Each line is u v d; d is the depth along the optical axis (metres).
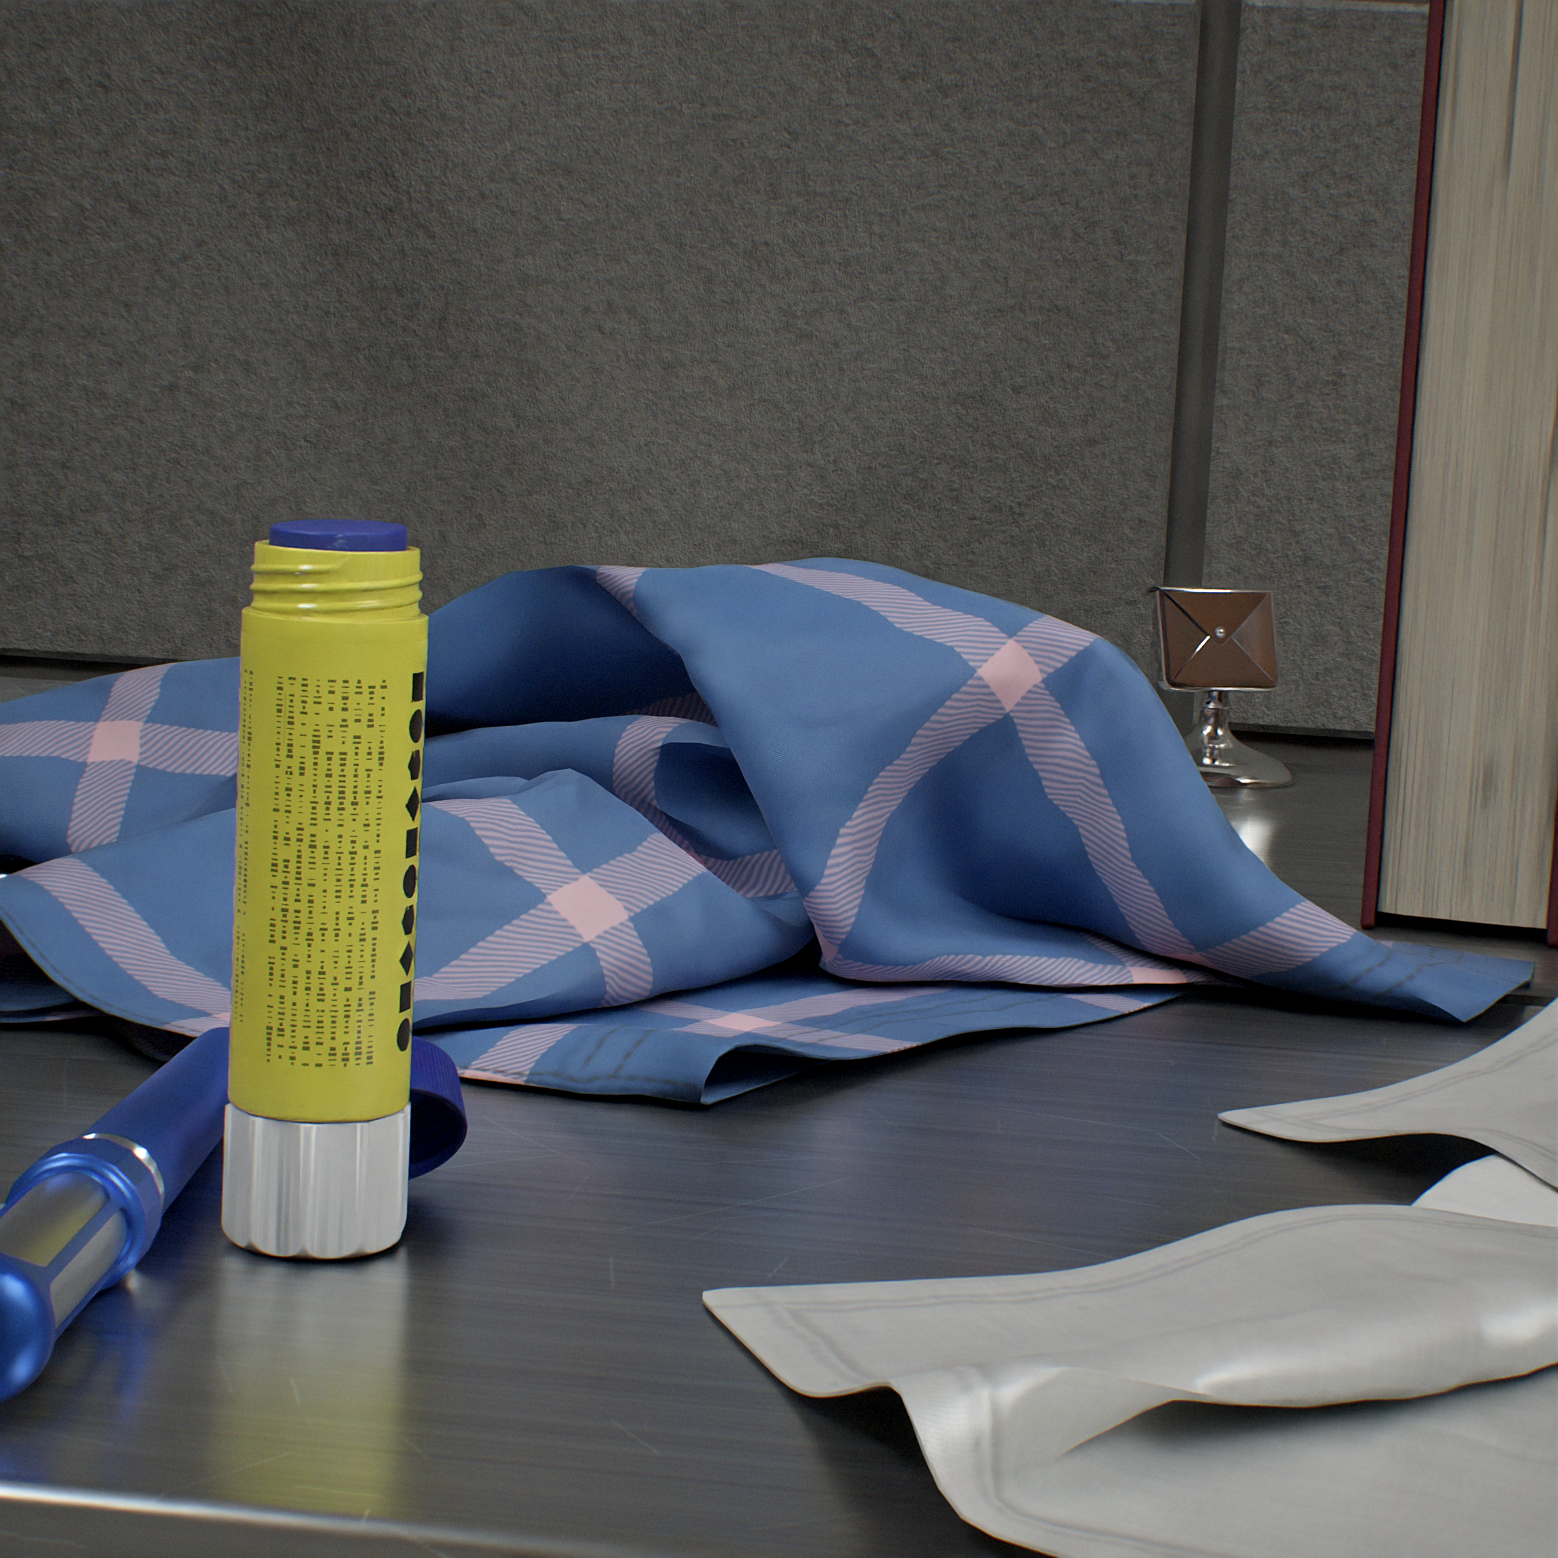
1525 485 0.626
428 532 0.925
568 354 0.914
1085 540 0.902
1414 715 0.637
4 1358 0.324
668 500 0.916
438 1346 0.360
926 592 0.560
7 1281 0.325
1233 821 0.776
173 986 0.485
